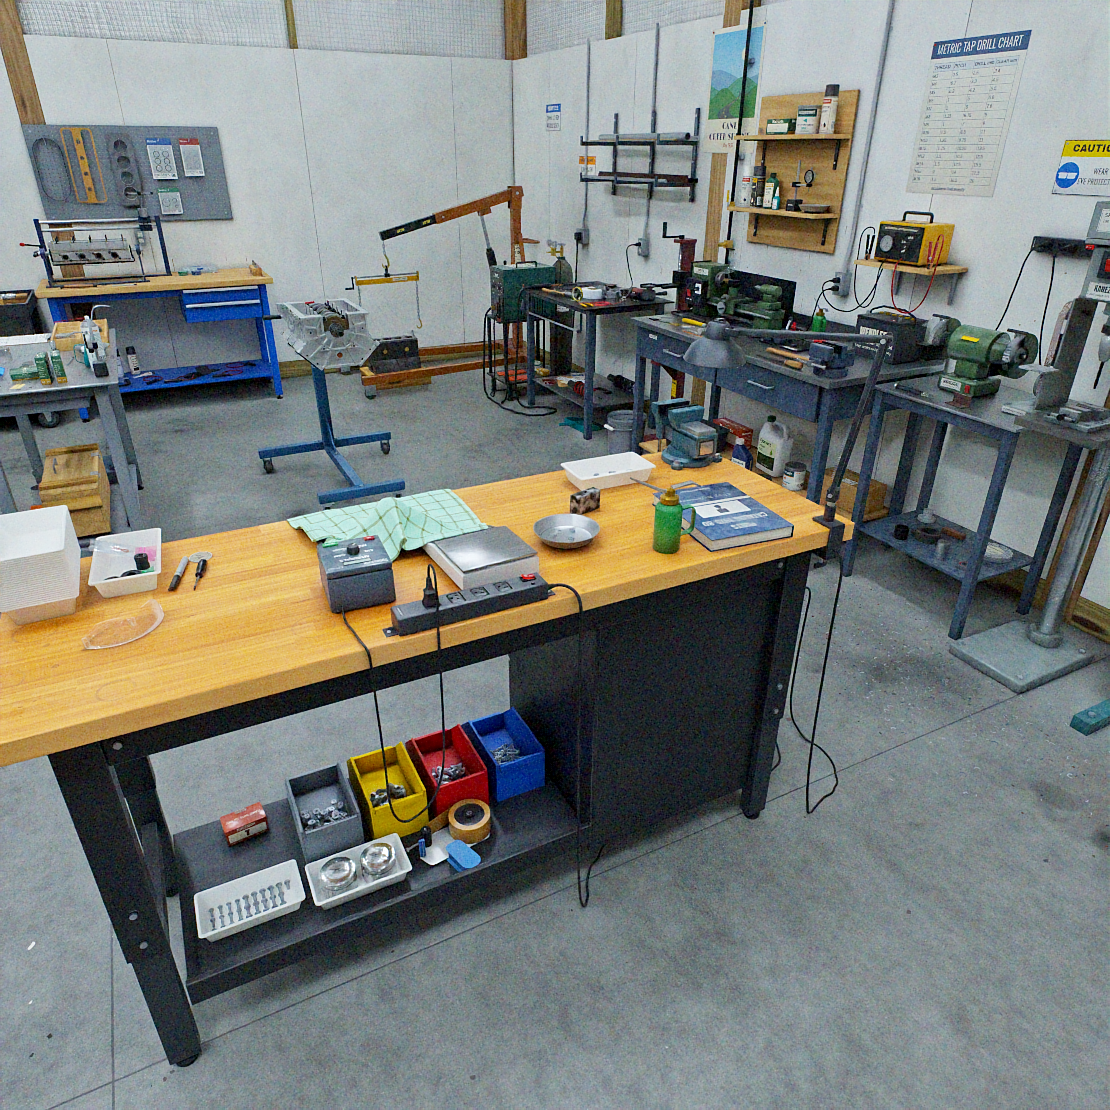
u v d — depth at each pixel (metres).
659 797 2.072
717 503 1.881
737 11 4.143
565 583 1.594
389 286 6.730
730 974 1.856
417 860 1.915
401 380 6.162
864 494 3.397
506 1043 1.711
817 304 3.879
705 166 4.613
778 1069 1.664
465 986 1.827
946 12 3.153
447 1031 1.734
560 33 5.932
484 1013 1.770
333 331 3.881
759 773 2.201
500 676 2.902
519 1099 1.610
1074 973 1.861
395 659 1.421
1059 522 3.172
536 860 1.930
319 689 1.434
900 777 2.441
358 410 5.844
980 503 3.470
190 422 5.577
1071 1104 1.605
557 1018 1.761
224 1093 1.619
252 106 5.755
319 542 1.716
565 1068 1.665
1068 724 2.668
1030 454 3.221
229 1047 1.702
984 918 1.993
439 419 5.656
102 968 1.865
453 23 6.237
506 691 2.822
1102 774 2.455
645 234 5.283
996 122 3.065
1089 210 2.837
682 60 4.601
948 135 3.249
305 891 1.834
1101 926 1.974
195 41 5.554
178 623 1.455
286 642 1.400
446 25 6.220
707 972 1.860
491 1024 1.748
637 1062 1.676
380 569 1.480
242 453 5.014
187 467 4.791
